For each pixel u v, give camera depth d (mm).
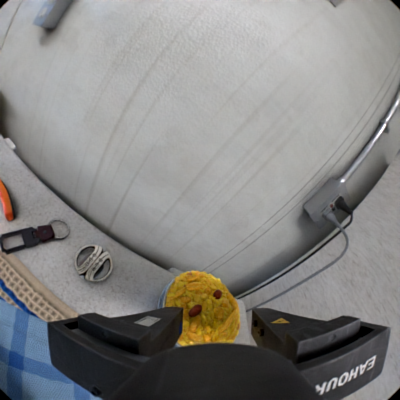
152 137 265
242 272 446
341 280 190
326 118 220
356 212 231
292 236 368
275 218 340
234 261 419
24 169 137
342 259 213
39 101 205
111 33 155
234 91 220
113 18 135
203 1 127
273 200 318
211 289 149
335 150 249
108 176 306
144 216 353
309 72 181
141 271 190
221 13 141
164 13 142
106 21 136
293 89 204
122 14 133
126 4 119
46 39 119
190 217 348
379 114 179
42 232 117
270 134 252
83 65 183
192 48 183
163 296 135
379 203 182
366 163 249
